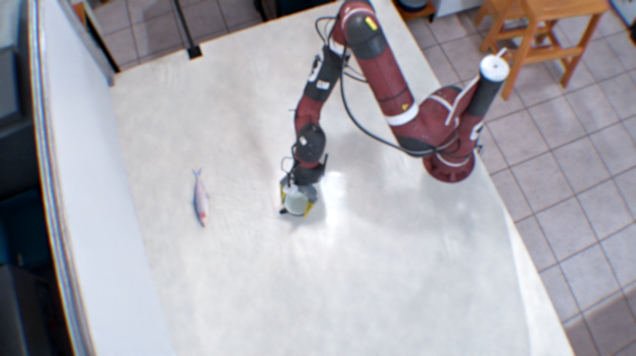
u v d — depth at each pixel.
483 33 3.093
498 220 1.800
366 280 1.721
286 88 2.017
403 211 1.816
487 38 2.903
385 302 1.691
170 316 1.672
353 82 2.027
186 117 1.970
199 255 1.757
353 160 1.894
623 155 2.761
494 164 2.740
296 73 2.045
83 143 1.440
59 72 1.390
